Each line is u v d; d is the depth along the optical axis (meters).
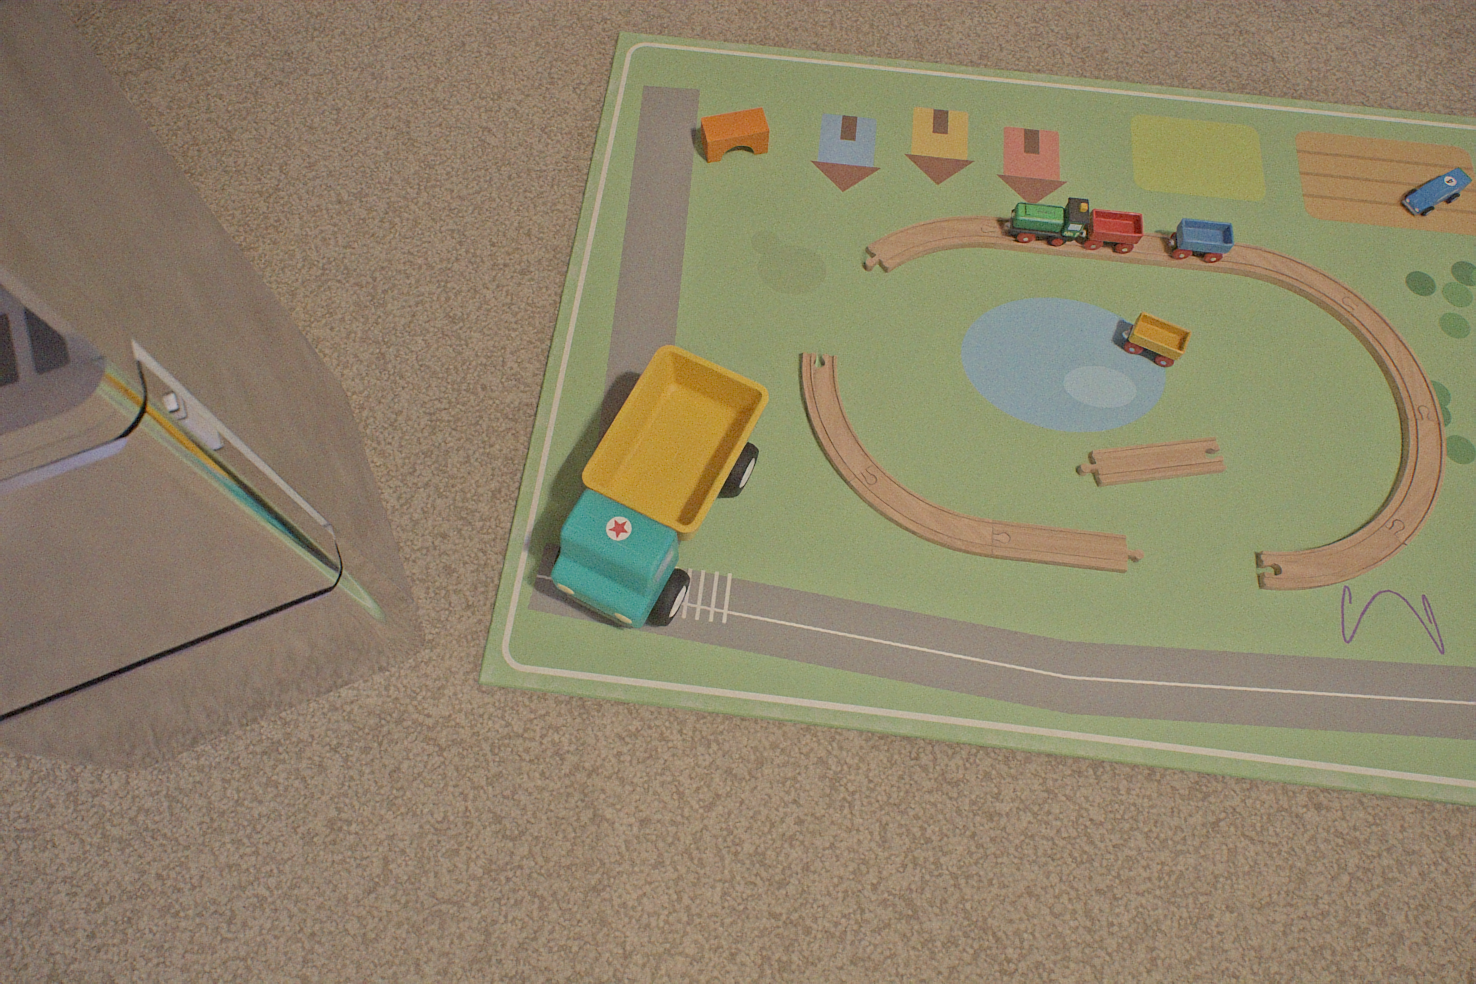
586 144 1.251
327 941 0.888
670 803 0.938
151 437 0.506
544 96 1.281
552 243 1.190
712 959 0.886
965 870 0.919
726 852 0.922
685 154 1.239
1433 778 0.952
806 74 1.295
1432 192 1.198
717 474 0.991
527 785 0.943
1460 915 0.910
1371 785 0.948
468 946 0.888
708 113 1.266
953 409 1.102
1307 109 1.284
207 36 1.314
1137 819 0.939
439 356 1.127
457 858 0.917
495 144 1.249
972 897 0.910
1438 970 0.891
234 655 0.778
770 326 1.142
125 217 0.577
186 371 0.575
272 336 0.838
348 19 1.330
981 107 1.277
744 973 0.882
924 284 1.168
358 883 0.907
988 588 1.021
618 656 0.987
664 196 1.213
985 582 1.023
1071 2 1.362
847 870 0.917
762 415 1.096
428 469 1.071
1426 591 1.026
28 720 0.725
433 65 1.299
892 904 0.906
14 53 0.506
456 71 1.296
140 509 0.547
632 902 0.904
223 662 0.781
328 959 0.882
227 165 1.230
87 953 0.881
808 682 0.980
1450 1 1.374
